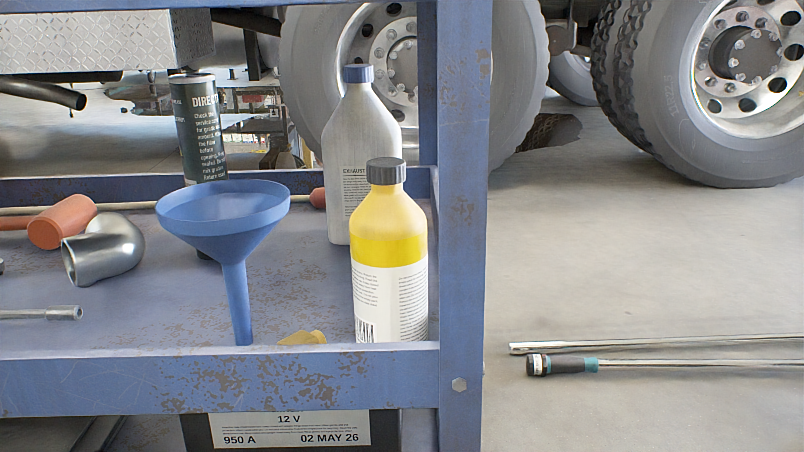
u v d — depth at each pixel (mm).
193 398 516
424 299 546
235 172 999
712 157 2433
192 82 721
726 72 2516
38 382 511
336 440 897
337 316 659
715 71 2577
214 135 755
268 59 4081
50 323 663
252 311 675
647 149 2543
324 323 646
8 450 945
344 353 499
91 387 513
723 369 1325
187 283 745
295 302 691
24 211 987
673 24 2247
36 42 2314
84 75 4214
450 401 509
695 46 2295
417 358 501
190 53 2512
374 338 544
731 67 2423
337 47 2301
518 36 2264
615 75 2551
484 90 414
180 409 521
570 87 4145
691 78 2339
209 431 892
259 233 537
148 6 400
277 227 912
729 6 2477
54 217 843
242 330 601
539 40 2281
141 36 2305
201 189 604
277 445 901
